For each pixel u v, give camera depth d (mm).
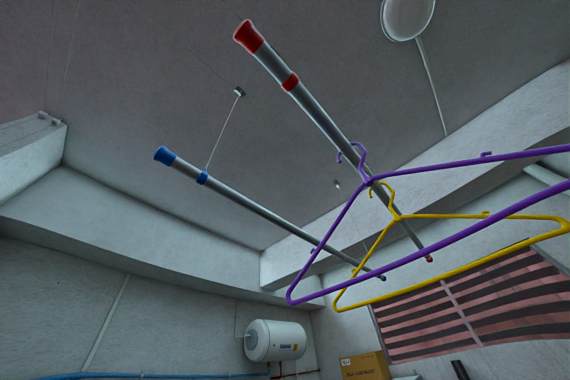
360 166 310
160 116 974
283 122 1072
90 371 868
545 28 776
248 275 1799
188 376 1151
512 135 906
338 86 952
